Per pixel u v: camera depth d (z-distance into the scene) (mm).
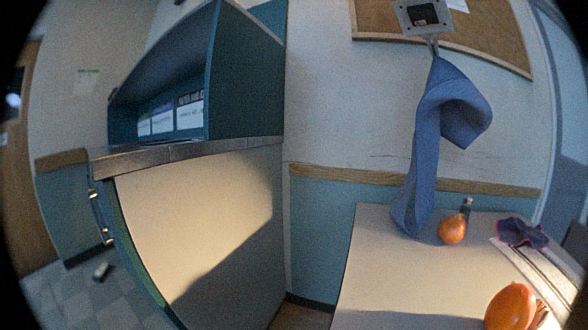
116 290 507
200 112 731
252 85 410
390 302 172
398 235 335
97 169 111
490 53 258
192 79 723
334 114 551
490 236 242
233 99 354
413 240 309
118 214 147
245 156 440
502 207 351
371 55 460
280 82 550
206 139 307
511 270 119
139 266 167
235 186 412
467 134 269
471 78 339
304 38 521
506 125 307
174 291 222
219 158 351
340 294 201
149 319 461
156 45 334
